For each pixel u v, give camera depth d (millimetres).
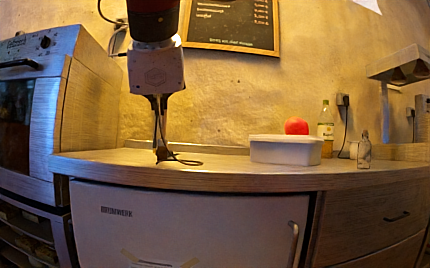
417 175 506
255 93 1167
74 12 1076
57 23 1057
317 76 1217
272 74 1183
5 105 470
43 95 469
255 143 729
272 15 1186
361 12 1305
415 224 523
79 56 565
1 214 498
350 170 497
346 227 485
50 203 454
